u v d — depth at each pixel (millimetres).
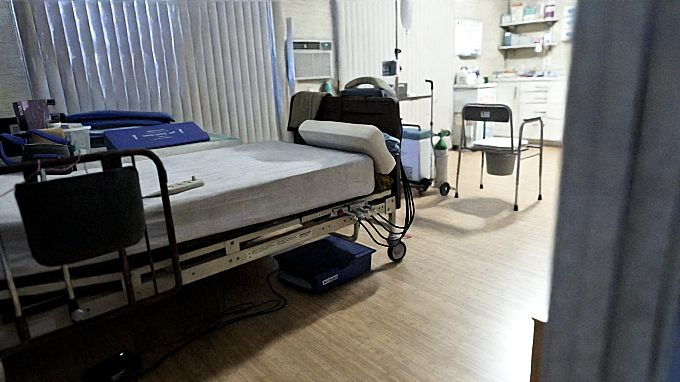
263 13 3674
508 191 3765
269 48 3767
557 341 617
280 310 2014
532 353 1400
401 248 2474
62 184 1189
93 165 2172
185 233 1528
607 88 494
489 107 3212
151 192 1582
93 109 2983
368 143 2051
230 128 3668
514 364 1578
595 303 554
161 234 1478
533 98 5720
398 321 1882
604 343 557
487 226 2959
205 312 2027
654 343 522
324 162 1979
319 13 4116
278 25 3788
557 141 5665
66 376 1624
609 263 531
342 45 4285
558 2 5670
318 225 1982
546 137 5695
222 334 1846
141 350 1761
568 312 595
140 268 1467
